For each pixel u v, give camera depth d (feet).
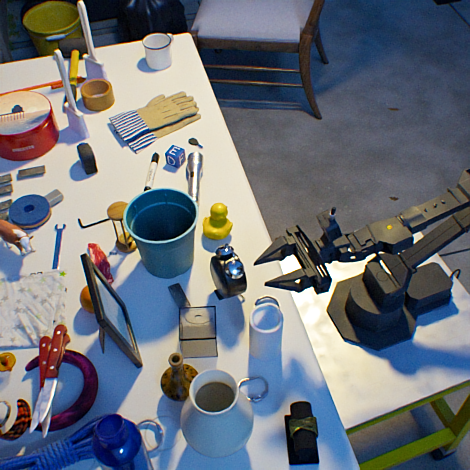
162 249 4.330
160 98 5.932
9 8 11.782
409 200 8.389
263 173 8.798
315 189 8.571
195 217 4.475
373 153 8.985
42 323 4.460
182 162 5.454
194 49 6.565
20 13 10.811
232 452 3.611
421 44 10.639
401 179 8.640
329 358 4.615
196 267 4.751
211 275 4.528
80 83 6.249
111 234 4.985
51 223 5.079
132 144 5.619
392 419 6.469
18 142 5.374
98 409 4.049
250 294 4.579
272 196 8.513
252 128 9.410
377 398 4.405
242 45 8.619
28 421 3.892
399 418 6.473
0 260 4.853
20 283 4.696
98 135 5.744
